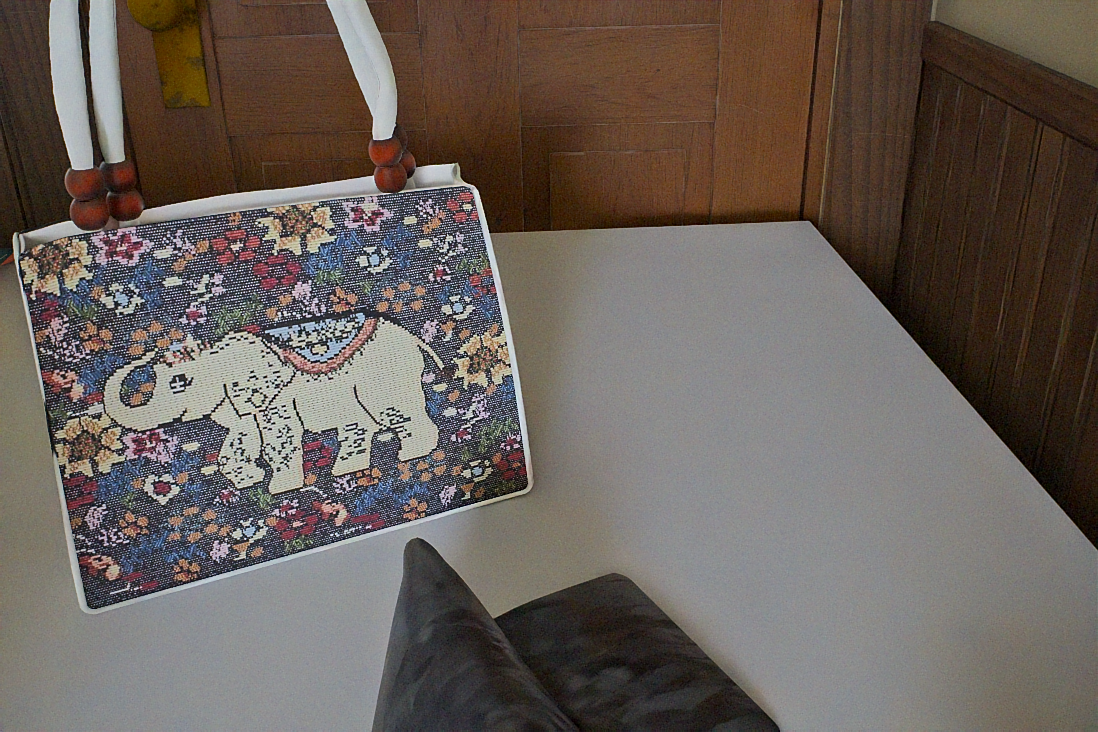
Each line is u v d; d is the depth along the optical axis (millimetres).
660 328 852
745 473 659
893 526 606
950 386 756
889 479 650
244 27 1061
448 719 414
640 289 925
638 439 698
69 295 506
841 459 671
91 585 543
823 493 638
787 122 1125
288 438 565
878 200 1149
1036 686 491
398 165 564
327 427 573
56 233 528
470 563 583
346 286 561
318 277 554
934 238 1078
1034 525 604
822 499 632
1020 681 494
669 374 780
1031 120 871
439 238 580
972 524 606
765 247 1013
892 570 570
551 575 572
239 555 573
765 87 1107
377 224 564
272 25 1061
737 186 1154
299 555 587
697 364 794
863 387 757
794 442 691
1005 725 470
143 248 516
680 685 480
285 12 1056
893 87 1094
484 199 1147
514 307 895
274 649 523
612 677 489
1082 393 810
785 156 1142
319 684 501
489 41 1072
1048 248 854
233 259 535
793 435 699
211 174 1119
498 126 1112
